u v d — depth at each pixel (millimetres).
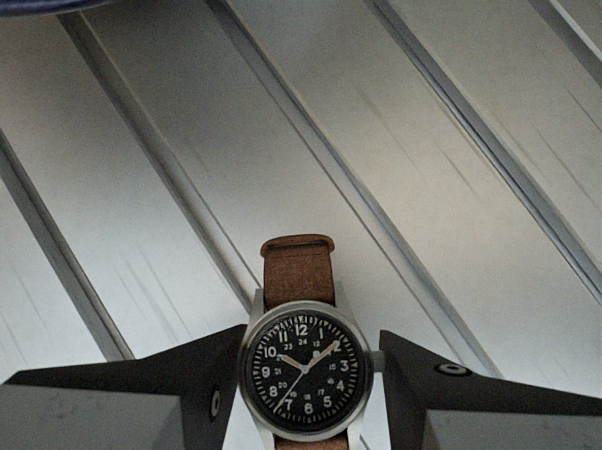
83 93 186
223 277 173
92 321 177
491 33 181
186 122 182
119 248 176
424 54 186
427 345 166
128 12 190
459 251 170
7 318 175
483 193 172
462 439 63
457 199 173
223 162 179
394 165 176
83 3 119
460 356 176
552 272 167
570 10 181
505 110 176
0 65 190
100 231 178
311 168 177
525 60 179
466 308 167
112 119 184
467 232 171
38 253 178
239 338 122
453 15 183
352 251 172
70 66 188
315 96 181
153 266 175
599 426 66
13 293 176
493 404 75
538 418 68
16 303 175
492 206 172
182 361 93
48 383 80
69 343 172
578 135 174
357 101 180
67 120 185
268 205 176
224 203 177
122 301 173
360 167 176
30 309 175
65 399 71
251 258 173
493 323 166
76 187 181
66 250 190
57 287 175
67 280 179
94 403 70
